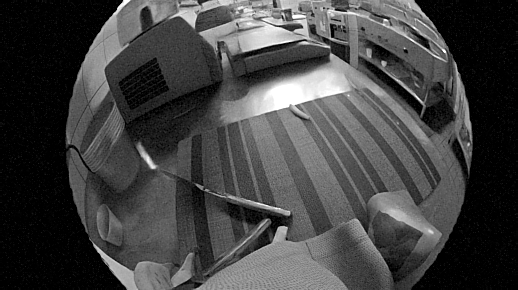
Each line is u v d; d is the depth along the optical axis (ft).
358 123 0.781
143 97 1.048
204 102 1.121
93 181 0.616
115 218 0.538
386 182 0.563
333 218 0.527
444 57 2.854
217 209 0.614
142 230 0.569
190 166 0.768
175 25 0.803
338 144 0.722
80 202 0.379
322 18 8.088
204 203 0.636
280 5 11.828
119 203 0.673
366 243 0.342
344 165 0.652
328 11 5.226
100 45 0.640
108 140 0.559
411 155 0.605
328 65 1.219
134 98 1.015
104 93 0.946
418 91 4.536
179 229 0.568
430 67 2.951
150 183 0.744
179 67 1.014
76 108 0.469
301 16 8.034
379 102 0.860
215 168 0.740
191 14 1.071
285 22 2.684
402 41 3.725
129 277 0.249
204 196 0.657
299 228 0.528
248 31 2.660
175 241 0.540
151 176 0.773
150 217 0.616
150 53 0.861
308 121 0.838
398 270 0.253
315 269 0.267
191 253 0.434
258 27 2.833
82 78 0.476
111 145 0.581
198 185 0.642
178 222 0.588
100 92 0.873
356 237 0.364
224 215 0.595
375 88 0.964
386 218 0.365
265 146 0.778
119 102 0.976
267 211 0.555
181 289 0.192
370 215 0.437
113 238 0.441
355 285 0.320
